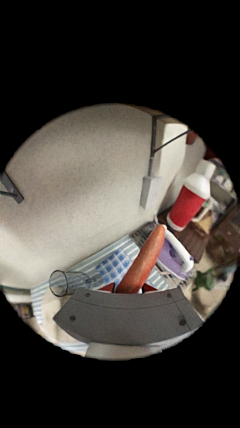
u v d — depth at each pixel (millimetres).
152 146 111
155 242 83
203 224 311
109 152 101
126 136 81
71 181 111
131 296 64
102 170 127
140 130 72
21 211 76
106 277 277
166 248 268
